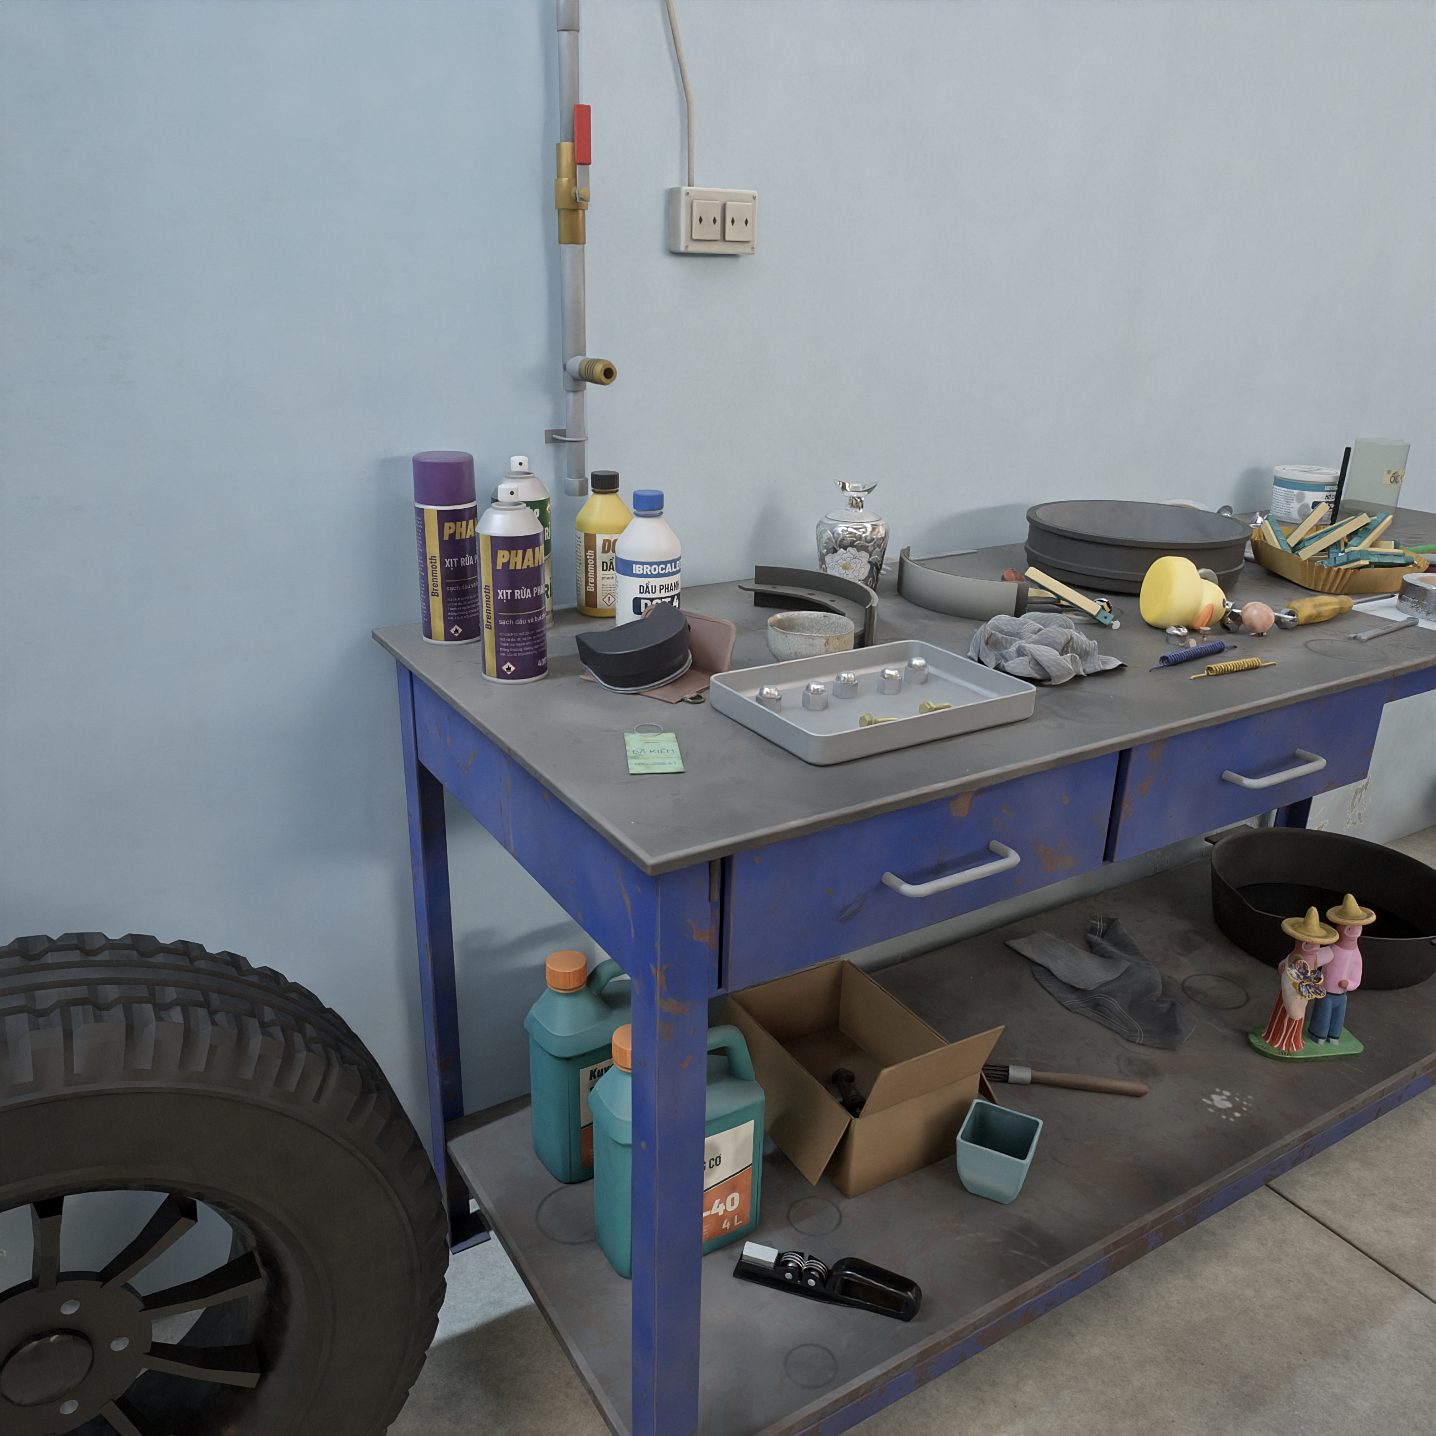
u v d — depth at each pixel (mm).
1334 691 1237
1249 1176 1548
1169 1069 1723
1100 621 1404
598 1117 1302
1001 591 1407
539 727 1068
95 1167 942
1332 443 2217
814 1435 1204
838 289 1542
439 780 1299
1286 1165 1598
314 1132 1030
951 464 1738
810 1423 1197
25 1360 1005
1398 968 1898
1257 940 1987
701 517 1540
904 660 1247
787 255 1486
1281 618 1409
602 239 1354
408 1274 1134
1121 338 1840
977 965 1970
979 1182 1454
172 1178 979
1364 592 1593
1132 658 1300
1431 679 1388
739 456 1542
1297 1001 1715
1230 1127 1608
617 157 1334
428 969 1457
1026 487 1833
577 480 1387
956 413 1712
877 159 1511
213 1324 1197
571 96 1248
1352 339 2150
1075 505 1755
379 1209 1091
